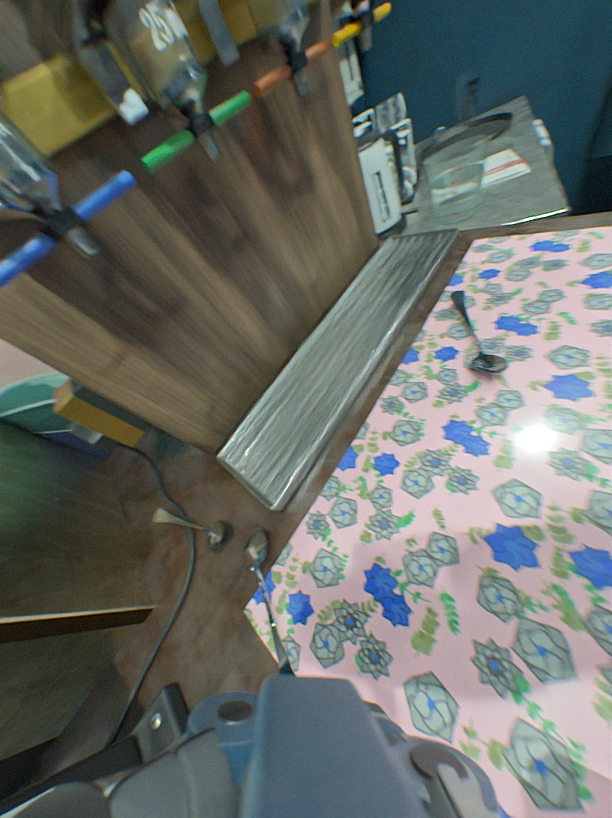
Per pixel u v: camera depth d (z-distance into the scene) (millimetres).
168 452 399
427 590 167
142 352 240
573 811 100
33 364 368
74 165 166
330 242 372
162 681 209
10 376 353
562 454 173
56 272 178
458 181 487
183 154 209
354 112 930
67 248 178
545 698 120
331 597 190
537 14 712
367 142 515
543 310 242
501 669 132
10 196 98
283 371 350
